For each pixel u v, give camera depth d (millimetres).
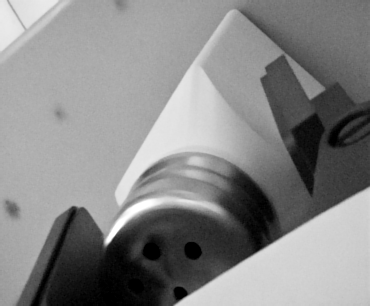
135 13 198
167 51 200
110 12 201
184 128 132
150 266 115
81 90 215
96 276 128
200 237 109
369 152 77
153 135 139
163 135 135
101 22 203
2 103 227
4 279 263
